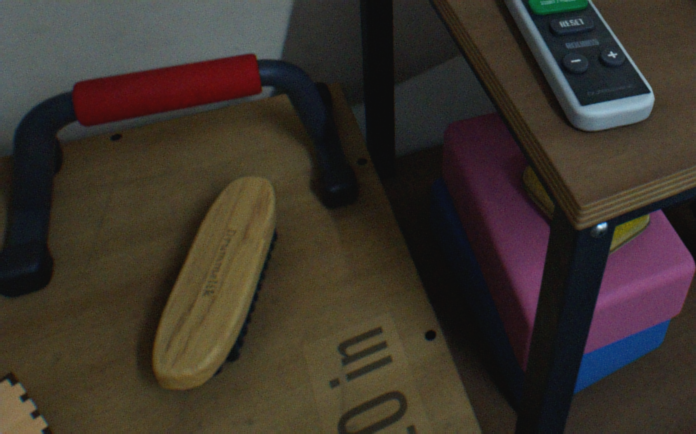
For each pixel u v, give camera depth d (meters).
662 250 0.610
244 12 0.693
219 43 0.699
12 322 0.507
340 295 0.550
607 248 0.378
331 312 0.539
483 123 0.697
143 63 0.674
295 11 0.719
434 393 0.503
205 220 0.537
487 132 0.689
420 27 0.809
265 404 0.484
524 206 0.625
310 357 0.511
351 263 0.572
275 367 0.503
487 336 0.665
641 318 0.609
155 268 0.548
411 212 0.785
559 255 0.379
